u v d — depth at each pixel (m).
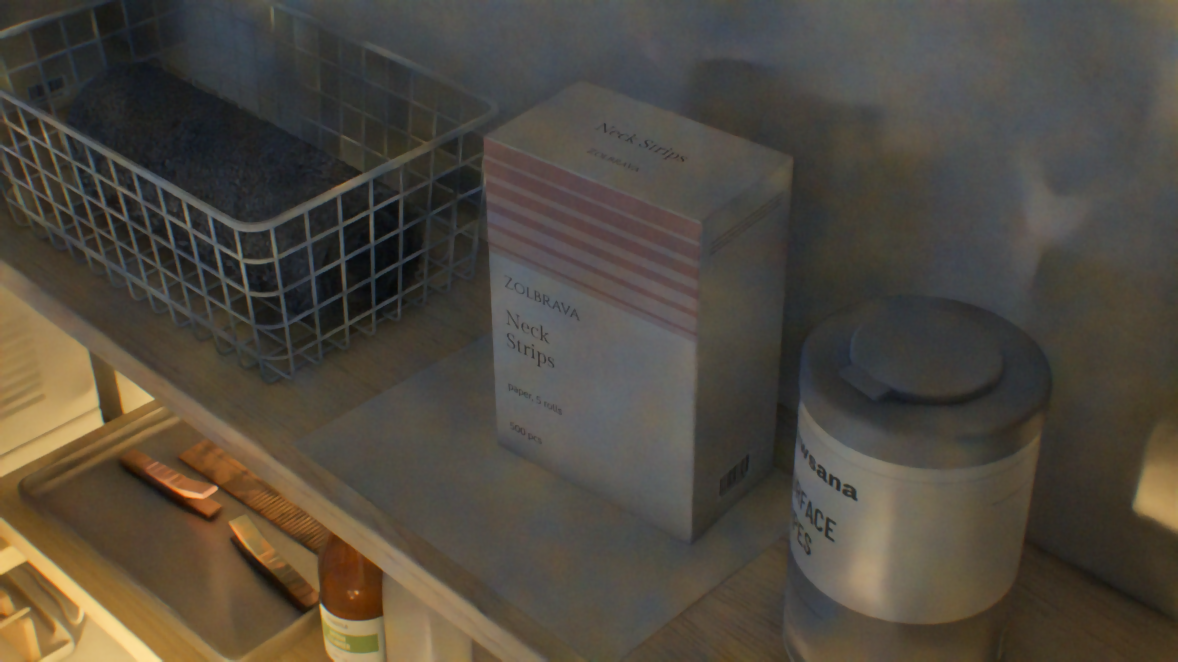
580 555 0.866
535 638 0.819
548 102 0.860
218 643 1.256
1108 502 0.831
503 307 0.881
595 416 0.873
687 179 0.797
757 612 0.833
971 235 0.824
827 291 0.909
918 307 0.755
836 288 0.903
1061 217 0.782
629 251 0.803
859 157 0.854
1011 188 0.796
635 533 0.879
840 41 0.833
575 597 0.841
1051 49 0.751
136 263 1.091
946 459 0.687
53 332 1.526
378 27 1.106
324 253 0.975
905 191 0.842
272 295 0.935
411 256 1.008
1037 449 0.721
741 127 0.905
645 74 0.942
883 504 0.706
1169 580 0.824
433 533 0.880
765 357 0.863
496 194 0.845
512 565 0.860
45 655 1.895
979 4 0.768
